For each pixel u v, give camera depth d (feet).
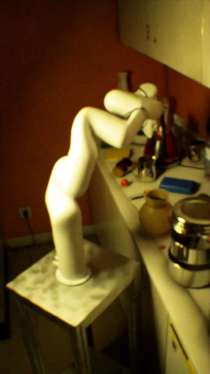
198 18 4.126
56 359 6.648
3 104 7.973
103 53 7.900
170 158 6.505
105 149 7.461
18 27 7.295
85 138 3.669
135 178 6.350
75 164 3.736
